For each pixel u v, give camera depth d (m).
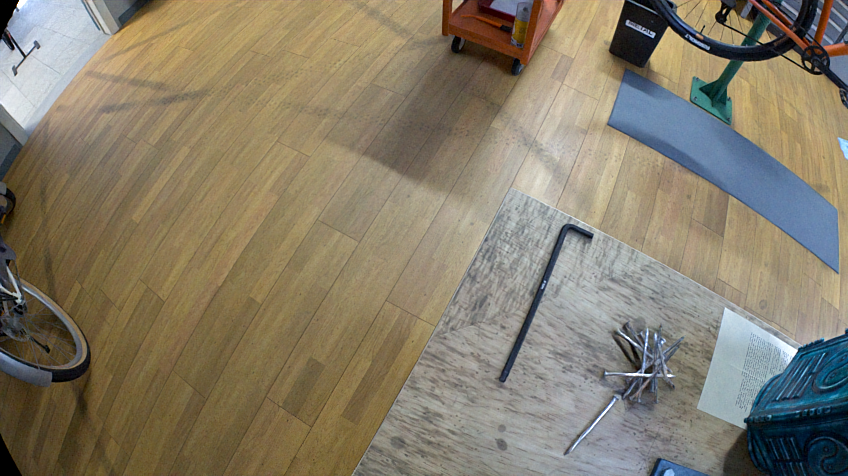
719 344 0.392
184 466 1.074
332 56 1.760
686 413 0.364
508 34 1.595
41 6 2.474
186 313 1.290
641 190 1.508
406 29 1.835
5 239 1.375
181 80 1.735
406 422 0.367
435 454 0.355
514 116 1.628
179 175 1.512
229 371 1.221
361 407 1.196
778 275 1.370
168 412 1.146
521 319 0.407
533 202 0.458
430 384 0.381
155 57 1.827
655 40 1.590
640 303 0.413
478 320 0.406
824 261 1.391
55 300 1.271
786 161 1.617
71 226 1.414
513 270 0.427
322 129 1.592
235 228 1.421
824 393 0.238
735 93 1.779
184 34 1.892
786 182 1.558
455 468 0.349
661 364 0.346
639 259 0.433
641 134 1.612
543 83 1.708
